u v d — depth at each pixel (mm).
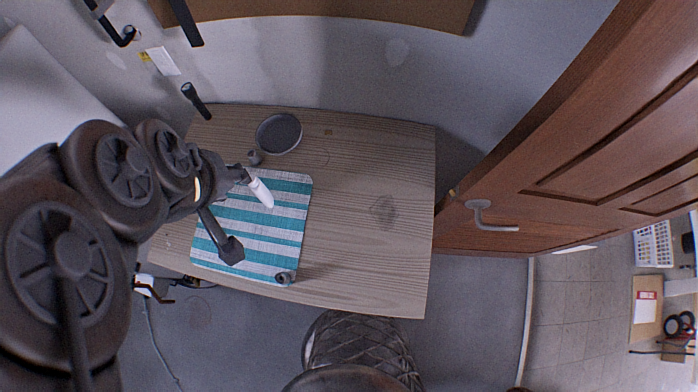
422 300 559
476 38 407
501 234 874
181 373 1227
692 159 195
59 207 57
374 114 713
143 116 845
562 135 279
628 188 376
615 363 1123
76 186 74
